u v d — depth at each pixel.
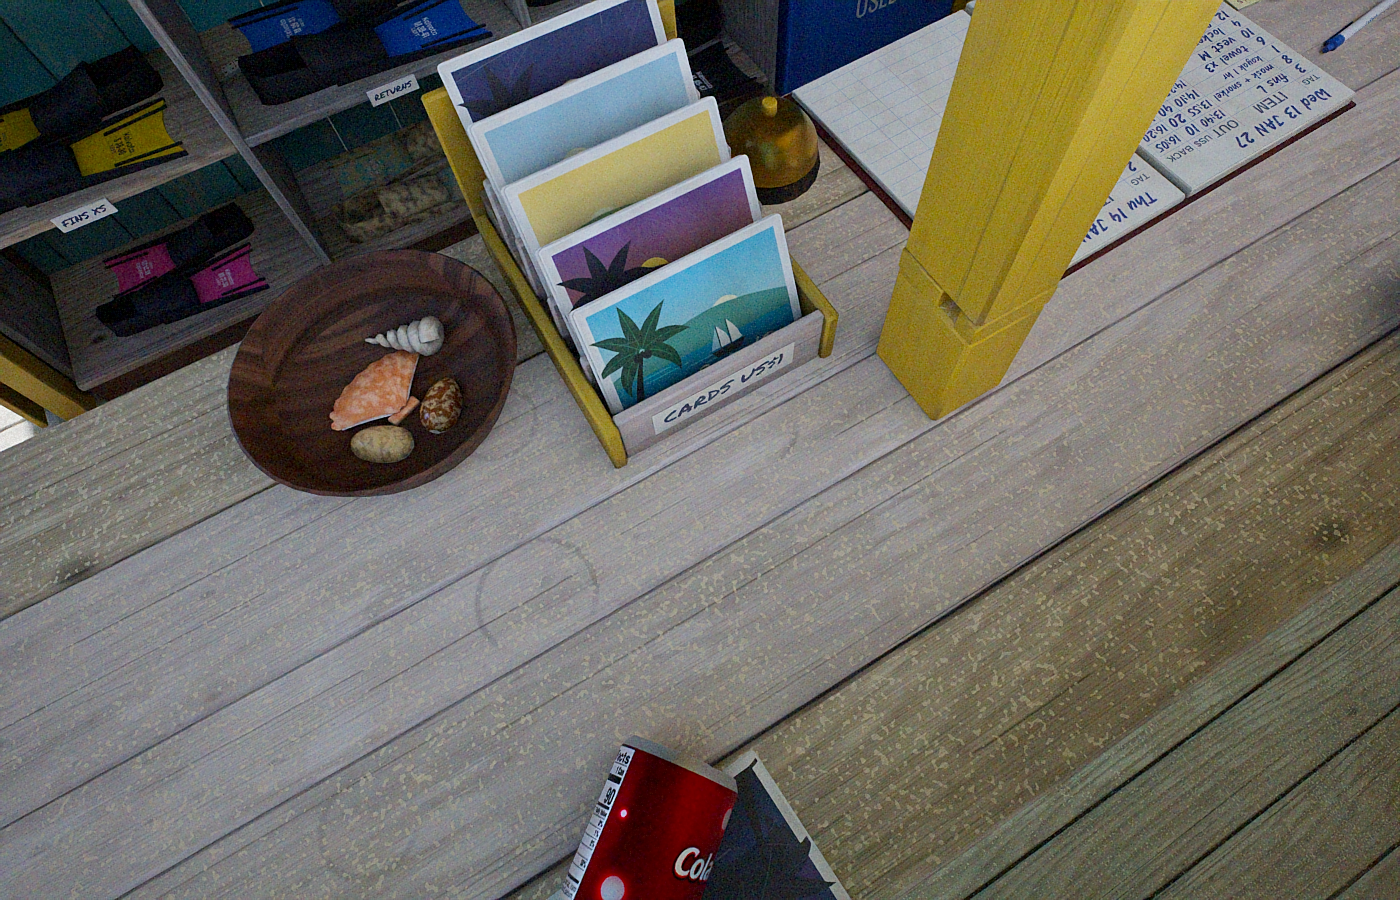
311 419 0.540
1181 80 0.657
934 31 0.699
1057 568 0.493
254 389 0.521
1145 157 0.628
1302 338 0.560
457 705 0.469
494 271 0.610
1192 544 0.497
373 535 0.518
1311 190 0.618
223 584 0.507
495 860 0.433
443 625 0.490
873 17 1.889
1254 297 0.576
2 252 1.559
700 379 0.503
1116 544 0.499
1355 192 0.616
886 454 0.534
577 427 0.548
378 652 0.484
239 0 1.469
